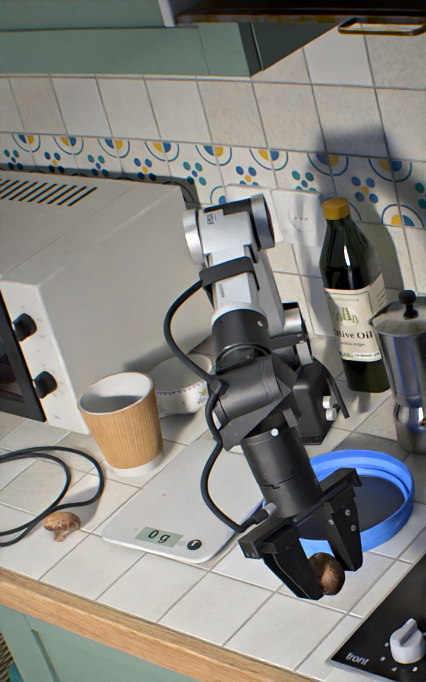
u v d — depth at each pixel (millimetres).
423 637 1515
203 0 1312
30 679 1937
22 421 2069
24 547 1803
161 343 2043
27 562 1775
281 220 1984
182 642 1591
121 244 1937
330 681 1496
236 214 1537
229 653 1561
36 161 2231
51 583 1729
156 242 1992
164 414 1971
